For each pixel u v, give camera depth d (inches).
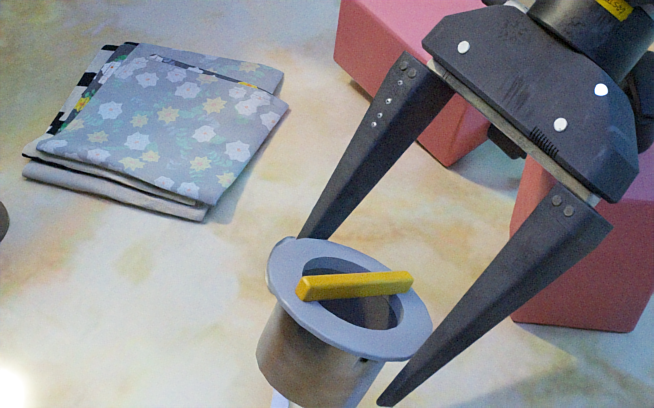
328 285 14.66
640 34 13.51
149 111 24.43
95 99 24.87
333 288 14.76
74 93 25.56
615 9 13.28
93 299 21.02
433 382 19.45
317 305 14.63
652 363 19.61
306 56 26.55
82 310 20.83
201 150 23.43
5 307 20.90
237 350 20.07
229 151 23.42
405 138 16.29
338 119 24.79
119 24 27.74
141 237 22.21
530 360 19.75
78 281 21.37
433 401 19.15
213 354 20.01
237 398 19.29
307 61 26.40
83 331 20.45
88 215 22.71
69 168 23.20
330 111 25.01
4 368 19.83
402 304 15.84
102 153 22.75
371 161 16.17
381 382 19.48
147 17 27.94
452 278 21.25
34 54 26.90
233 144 23.59
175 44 27.04
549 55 13.81
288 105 24.95
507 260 13.67
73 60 26.67
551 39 13.89
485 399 19.15
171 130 23.93
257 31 27.36
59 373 19.74
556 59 13.71
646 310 20.53
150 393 19.39
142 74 25.43
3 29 27.75
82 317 20.70
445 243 21.93
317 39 27.06
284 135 24.43
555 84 13.61
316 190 23.12
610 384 19.30
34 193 23.23
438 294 20.96
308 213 22.62
